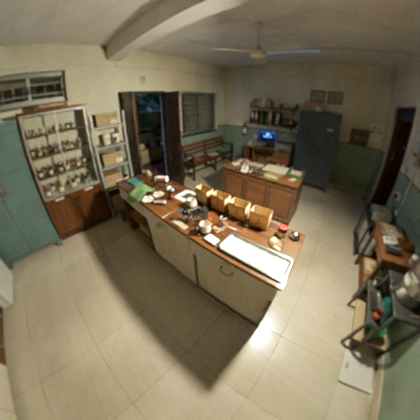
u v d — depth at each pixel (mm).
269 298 904
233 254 1051
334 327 1071
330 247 2051
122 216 2636
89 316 1170
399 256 986
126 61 2546
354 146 3176
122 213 2577
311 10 1249
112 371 769
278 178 2536
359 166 3204
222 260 1080
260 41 2375
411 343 490
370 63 2344
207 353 1007
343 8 1063
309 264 1839
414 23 821
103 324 1132
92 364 776
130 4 1205
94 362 796
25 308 1006
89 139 2162
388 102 2449
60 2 867
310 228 2477
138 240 2284
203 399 666
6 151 1261
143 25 1492
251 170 2814
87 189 2249
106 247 2087
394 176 2554
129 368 823
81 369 711
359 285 1292
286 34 1972
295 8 1276
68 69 1879
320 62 3079
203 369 881
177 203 1637
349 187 3465
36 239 1654
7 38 1008
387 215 1582
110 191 2832
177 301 1476
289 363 869
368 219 1741
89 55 2043
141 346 1014
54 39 1474
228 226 1314
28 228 1561
